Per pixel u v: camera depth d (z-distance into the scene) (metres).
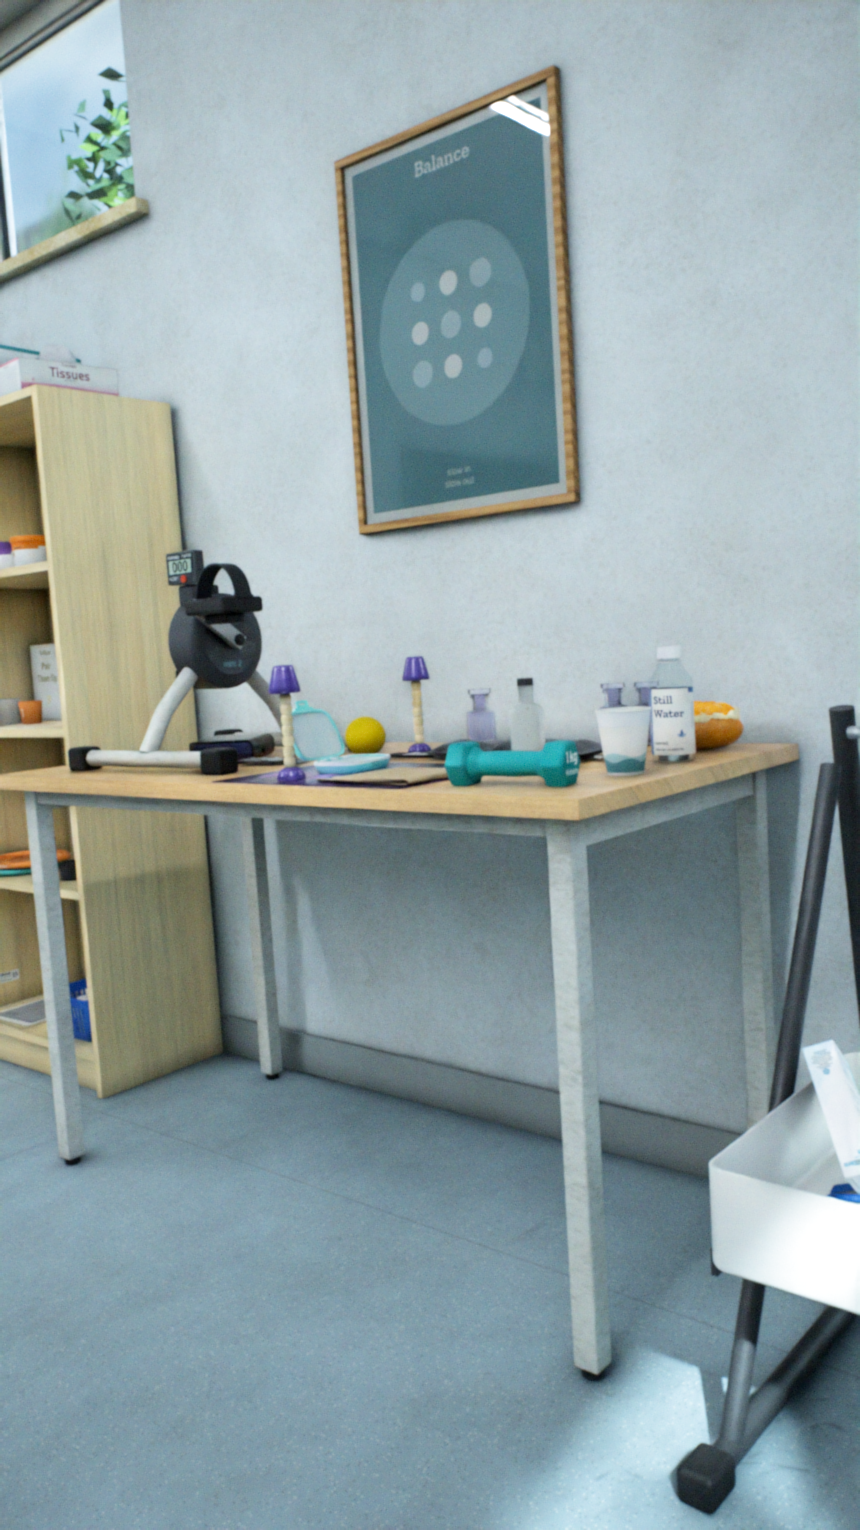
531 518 2.085
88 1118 2.447
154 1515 1.292
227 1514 1.286
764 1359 1.498
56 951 2.177
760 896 1.797
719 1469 1.252
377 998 2.473
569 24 1.925
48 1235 1.950
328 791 1.594
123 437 2.561
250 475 2.534
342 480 2.364
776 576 1.810
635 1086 2.085
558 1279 1.717
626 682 2.001
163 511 2.646
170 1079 2.646
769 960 1.825
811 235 1.716
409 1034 2.426
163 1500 1.314
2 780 2.129
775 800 1.854
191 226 2.561
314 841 2.540
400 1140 2.238
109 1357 1.594
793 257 1.736
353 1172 2.113
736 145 1.771
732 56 1.759
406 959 2.406
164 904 2.668
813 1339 1.475
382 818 1.594
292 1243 1.872
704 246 1.822
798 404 1.757
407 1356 1.553
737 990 1.935
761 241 1.764
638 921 2.041
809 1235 1.136
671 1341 1.549
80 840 2.498
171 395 2.669
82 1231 1.956
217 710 2.696
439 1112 2.361
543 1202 1.955
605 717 1.522
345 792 1.574
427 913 2.355
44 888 2.155
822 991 1.841
